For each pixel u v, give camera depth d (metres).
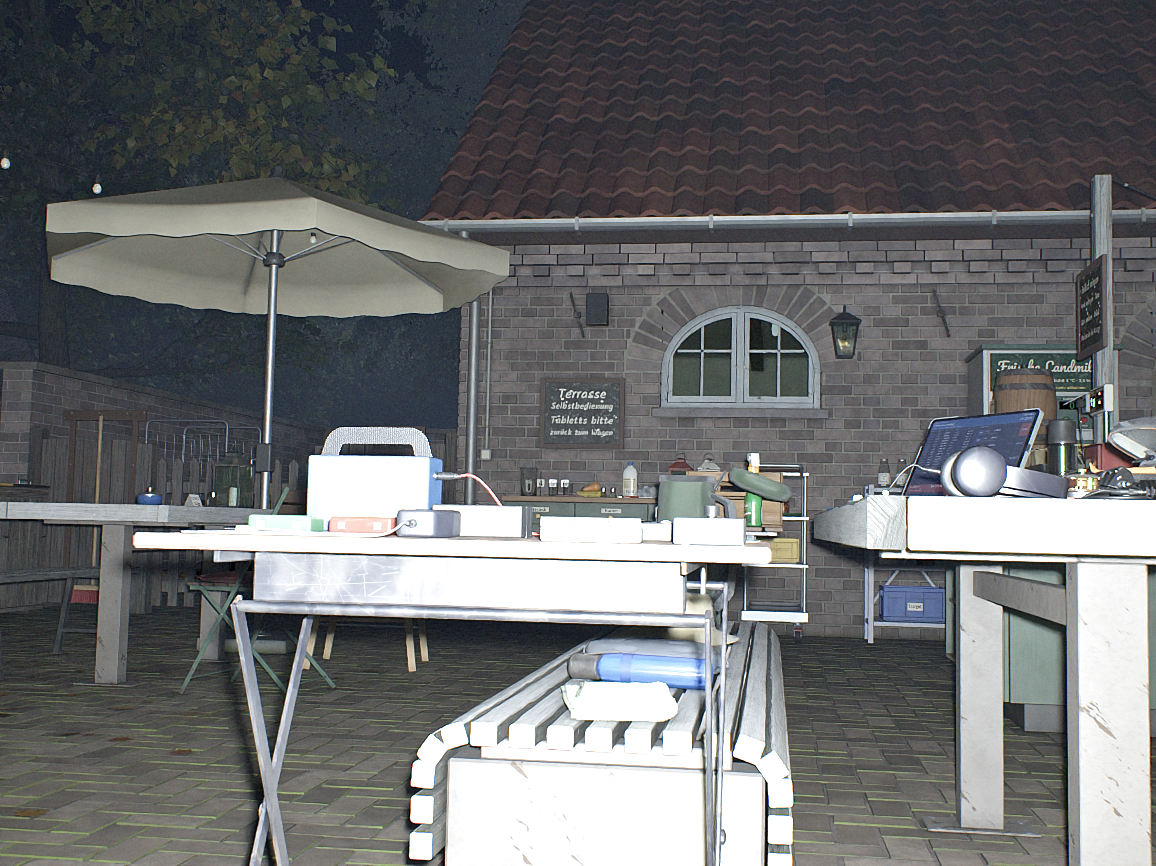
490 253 6.865
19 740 4.055
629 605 1.195
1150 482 1.775
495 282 7.199
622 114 10.020
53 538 9.572
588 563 1.204
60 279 7.430
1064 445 3.442
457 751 1.825
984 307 8.661
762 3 11.884
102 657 5.418
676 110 10.005
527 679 2.184
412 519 1.205
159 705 4.860
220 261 7.933
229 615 9.421
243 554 1.232
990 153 8.951
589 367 9.038
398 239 6.338
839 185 8.680
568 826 1.720
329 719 4.609
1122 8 11.028
